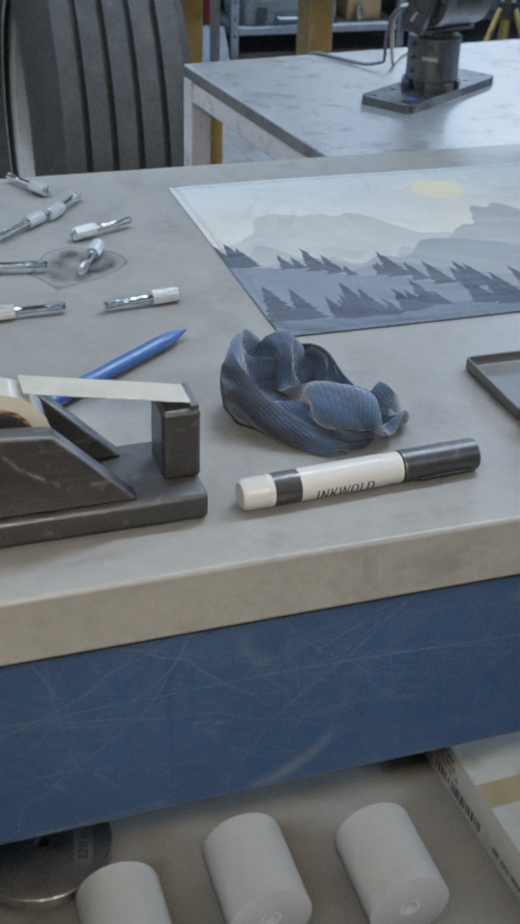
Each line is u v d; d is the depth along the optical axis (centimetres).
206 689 62.0
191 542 58.3
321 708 65.3
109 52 197.6
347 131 127.4
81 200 100.1
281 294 84.1
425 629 64.6
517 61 157.9
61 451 55.7
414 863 94.6
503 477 64.3
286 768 66.9
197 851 103.2
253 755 65.5
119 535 58.6
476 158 113.4
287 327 79.4
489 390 72.2
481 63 156.3
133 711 61.2
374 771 111.8
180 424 58.5
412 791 109.8
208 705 62.6
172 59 200.7
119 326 79.1
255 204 100.1
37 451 55.3
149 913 90.2
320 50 208.2
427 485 63.3
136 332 78.4
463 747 107.9
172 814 106.7
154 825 105.5
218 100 143.6
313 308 82.2
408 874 93.6
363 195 102.8
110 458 61.7
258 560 57.2
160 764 63.7
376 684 65.7
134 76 200.1
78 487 57.0
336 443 65.6
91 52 196.8
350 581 59.5
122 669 59.5
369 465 62.0
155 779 64.2
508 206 101.5
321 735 66.4
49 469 56.0
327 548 58.2
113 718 61.0
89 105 197.2
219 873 95.4
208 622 58.1
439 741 69.7
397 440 67.3
